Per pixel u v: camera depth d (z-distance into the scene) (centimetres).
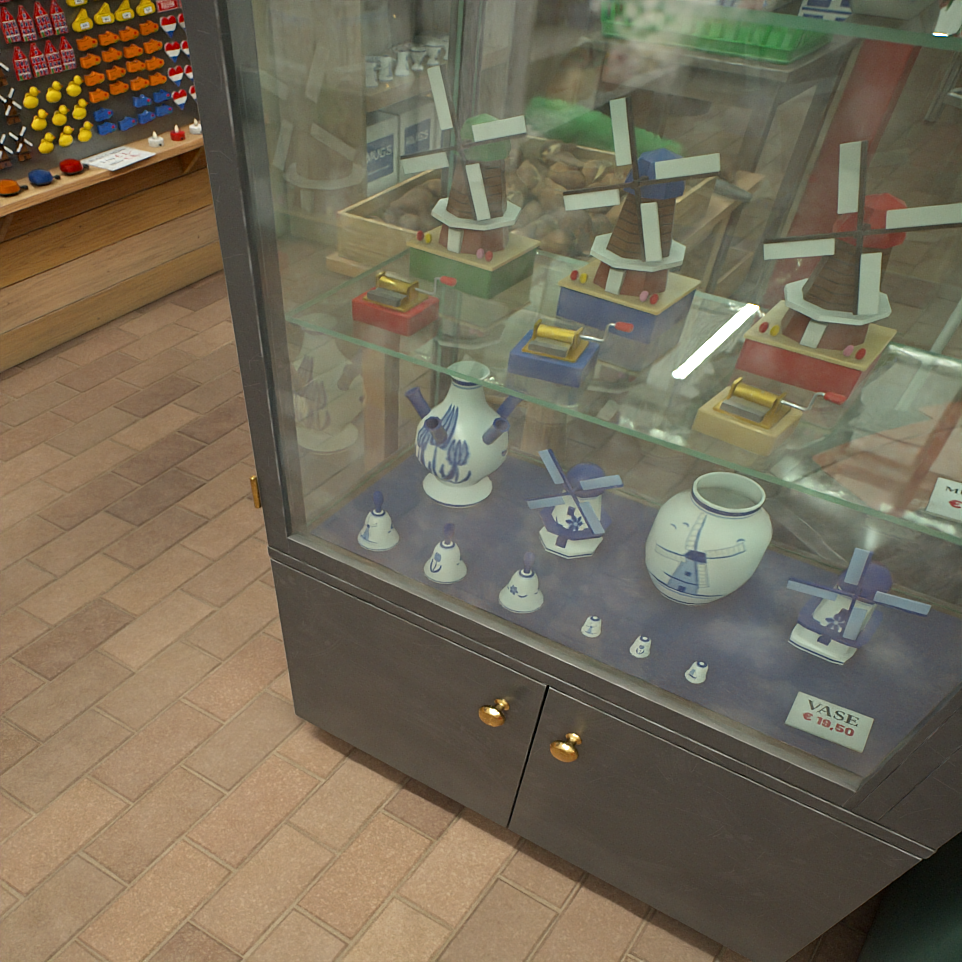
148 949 119.2
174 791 136.9
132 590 168.4
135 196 229.2
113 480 192.8
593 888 126.3
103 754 141.6
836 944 120.9
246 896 124.7
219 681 152.7
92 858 128.9
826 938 121.4
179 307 250.2
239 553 176.3
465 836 131.9
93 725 145.6
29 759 140.7
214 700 149.7
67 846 129.9
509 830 132.7
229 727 145.8
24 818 133.2
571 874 127.8
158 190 234.1
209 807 135.0
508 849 130.5
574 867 128.6
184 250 251.9
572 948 120.0
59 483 191.8
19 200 194.4
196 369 226.4
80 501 187.4
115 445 202.1
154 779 138.4
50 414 210.8
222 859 129.0
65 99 201.5
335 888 125.9
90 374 223.9
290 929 121.4
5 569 172.6
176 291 257.3
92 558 174.7
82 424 208.0
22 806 135.0
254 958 118.5
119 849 129.7
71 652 157.0
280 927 121.6
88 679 152.6
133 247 237.1
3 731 144.6
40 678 153.0
